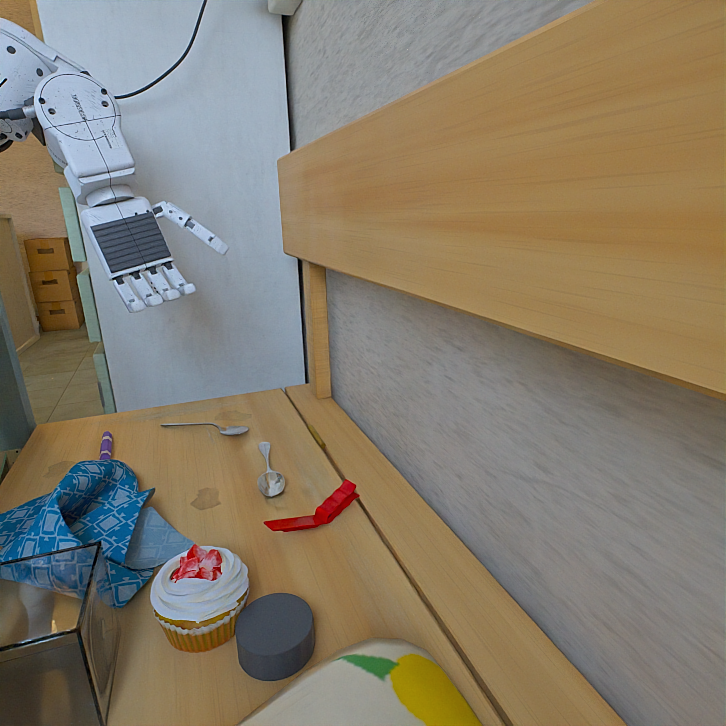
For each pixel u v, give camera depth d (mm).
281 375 928
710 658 244
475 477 430
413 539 439
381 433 635
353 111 580
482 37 343
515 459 372
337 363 779
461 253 295
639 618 282
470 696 298
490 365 386
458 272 300
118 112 546
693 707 257
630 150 181
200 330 852
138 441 645
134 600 379
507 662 319
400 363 549
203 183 789
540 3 290
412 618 355
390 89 484
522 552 380
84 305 780
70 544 371
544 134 219
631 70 176
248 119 787
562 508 330
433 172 312
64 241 3246
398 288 385
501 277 262
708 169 156
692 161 160
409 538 440
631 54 175
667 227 171
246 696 302
